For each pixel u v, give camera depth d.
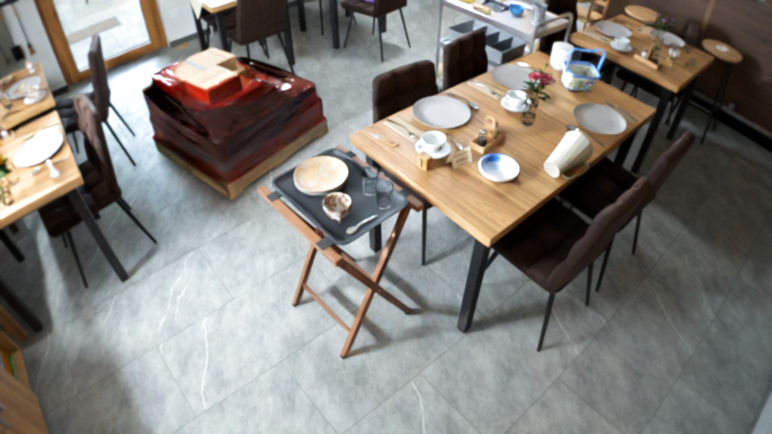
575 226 2.042
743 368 1.991
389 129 2.040
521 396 1.958
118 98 3.704
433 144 1.938
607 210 1.515
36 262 2.420
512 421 1.878
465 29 3.350
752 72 3.149
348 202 1.654
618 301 2.305
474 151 1.938
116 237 2.575
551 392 1.967
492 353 2.109
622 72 3.121
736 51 2.973
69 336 2.094
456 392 1.976
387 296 1.985
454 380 2.016
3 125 2.168
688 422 1.824
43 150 1.951
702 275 2.417
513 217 1.671
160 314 2.219
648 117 2.198
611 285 2.378
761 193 2.938
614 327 2.196
